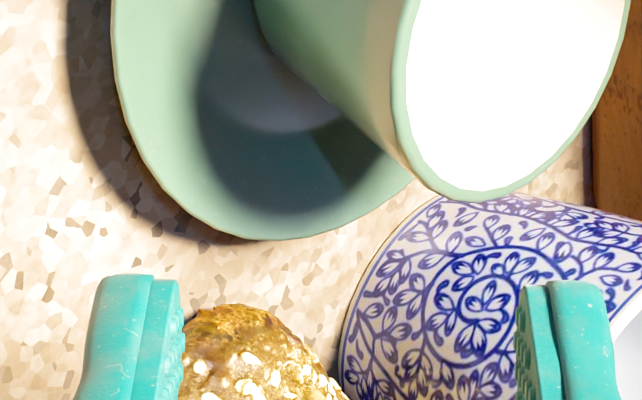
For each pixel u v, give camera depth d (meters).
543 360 0.221
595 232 0.362
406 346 0.368
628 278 0.345
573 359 0.221
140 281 0.235
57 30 0.302
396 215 0.386
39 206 0.314
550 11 0.327
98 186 0.322
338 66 0.296
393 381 0.370
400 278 0.376
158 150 0.312
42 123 0.307
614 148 0.419
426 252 0.376
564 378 0.217
